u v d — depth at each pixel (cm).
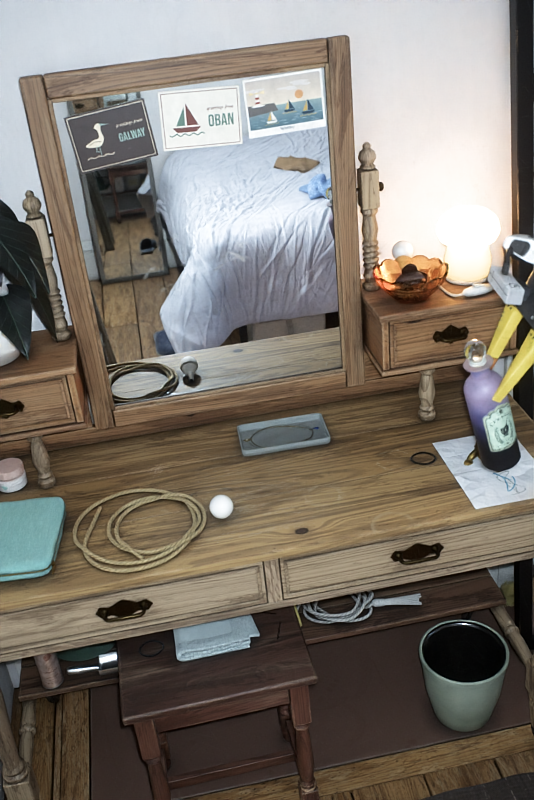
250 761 195.4
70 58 161.8
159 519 168.5
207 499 172.7
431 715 211.8
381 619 210.8
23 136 166.9
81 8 158.1
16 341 151.2
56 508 169.2
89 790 202.8
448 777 196.6
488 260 179.1
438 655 212.8
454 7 169.2
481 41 173.2
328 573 164.9
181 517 168.4
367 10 166.8
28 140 167.4
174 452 188.9
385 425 190.1
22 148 167.9
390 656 229.5
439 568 169.1
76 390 168.7
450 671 215.6
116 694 227.2
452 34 171.6
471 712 199.8
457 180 186.1
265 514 166.7
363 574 166.5
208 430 195.5
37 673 206.2
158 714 163.5
